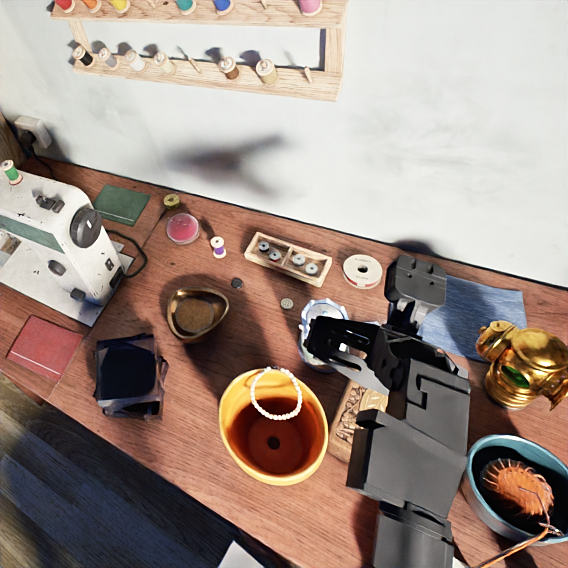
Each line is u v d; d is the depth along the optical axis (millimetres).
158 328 911
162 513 1336
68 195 840
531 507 555
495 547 580
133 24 838
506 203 703
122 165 1209
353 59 666
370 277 835
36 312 1023
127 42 878
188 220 1012
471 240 789
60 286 1049
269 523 662
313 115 774
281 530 653
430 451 352
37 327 991
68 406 861
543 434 638
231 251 979
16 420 1649
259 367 807
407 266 479
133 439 790
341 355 500
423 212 799
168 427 786
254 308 880
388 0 585
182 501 1341
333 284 866
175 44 820
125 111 1035
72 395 873
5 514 1457
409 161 740
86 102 1088
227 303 851
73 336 951
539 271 762
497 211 721
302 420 691
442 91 631
